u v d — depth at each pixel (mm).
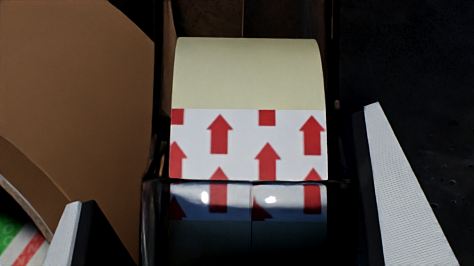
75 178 241
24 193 242
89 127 248
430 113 256
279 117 147
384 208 131
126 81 260
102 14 265
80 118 247
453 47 244
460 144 258
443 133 258
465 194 266
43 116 241
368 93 260
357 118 148
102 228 156
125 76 261
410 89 255
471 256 276
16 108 239
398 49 250
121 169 252
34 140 237
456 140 258
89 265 148
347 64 258
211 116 147
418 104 256
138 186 256
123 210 251
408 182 133
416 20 244
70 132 244
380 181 135
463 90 249
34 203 243
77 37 258
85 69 254
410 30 246
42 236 323
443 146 260
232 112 147
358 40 253
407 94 256
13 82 242
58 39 255
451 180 265
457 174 263
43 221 245
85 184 242
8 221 326
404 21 245
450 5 238
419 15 243
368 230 130
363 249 289
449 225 273
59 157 240
